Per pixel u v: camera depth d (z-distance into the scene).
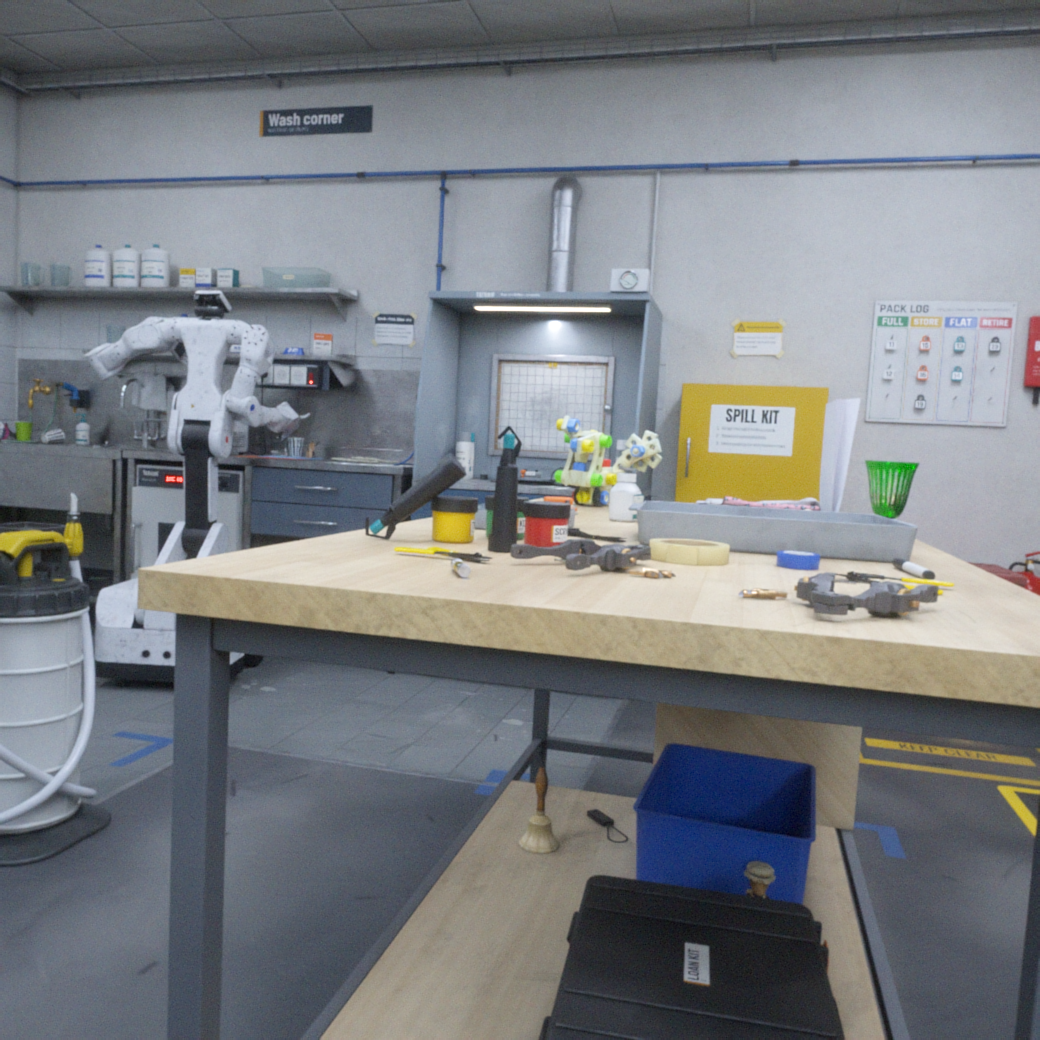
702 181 4.020
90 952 1.697
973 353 3.778
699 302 4.058
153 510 4.085
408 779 2.658
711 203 4.017
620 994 1.037
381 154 4.391
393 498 3.805
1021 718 0.707
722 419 3.786
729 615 0.779
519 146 4.217
